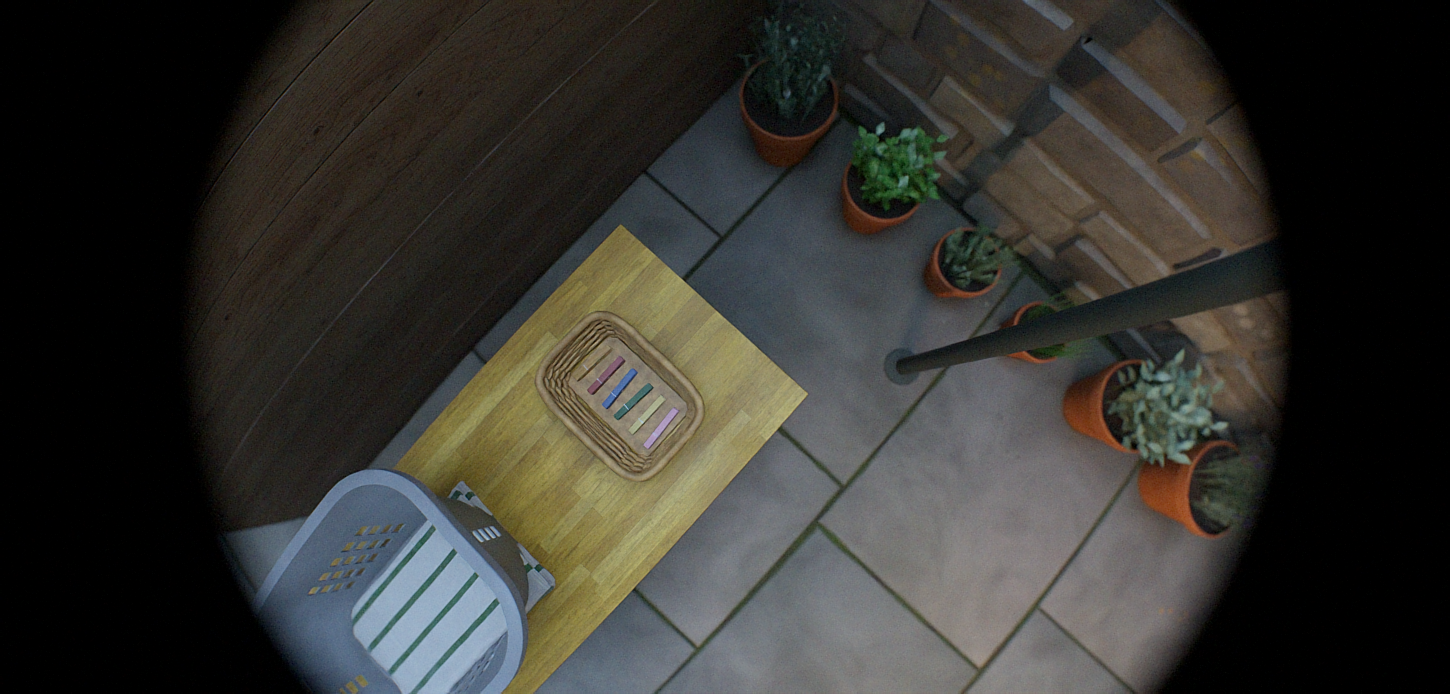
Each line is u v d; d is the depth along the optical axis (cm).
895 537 120.0
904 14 93.5
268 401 77.4
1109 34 67.2
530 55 75.0
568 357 73.8
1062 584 117.2
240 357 66.0
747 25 119.4
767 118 117.6
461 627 69.0
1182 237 84.0
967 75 95.6
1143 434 99.2
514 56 72.6
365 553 66.0
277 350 72.4
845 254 130.9
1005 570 118.2
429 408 126.2
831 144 135.8
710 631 117.1
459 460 75.0
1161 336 110.2
